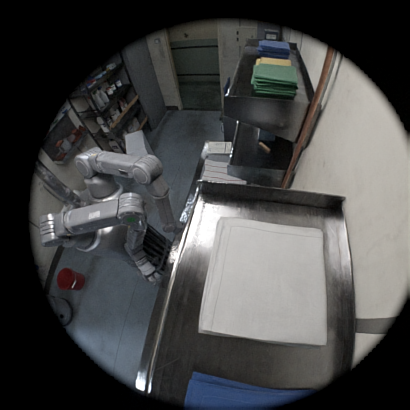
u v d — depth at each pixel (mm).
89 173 706
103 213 569
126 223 616
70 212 562
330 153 412
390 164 208
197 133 3075
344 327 251
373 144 247
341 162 353
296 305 262
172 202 2388
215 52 3298
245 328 250
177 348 251
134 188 2533
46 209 1799
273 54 777
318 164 488
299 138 568
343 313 263
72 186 2160
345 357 222
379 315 189
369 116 256
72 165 2106
